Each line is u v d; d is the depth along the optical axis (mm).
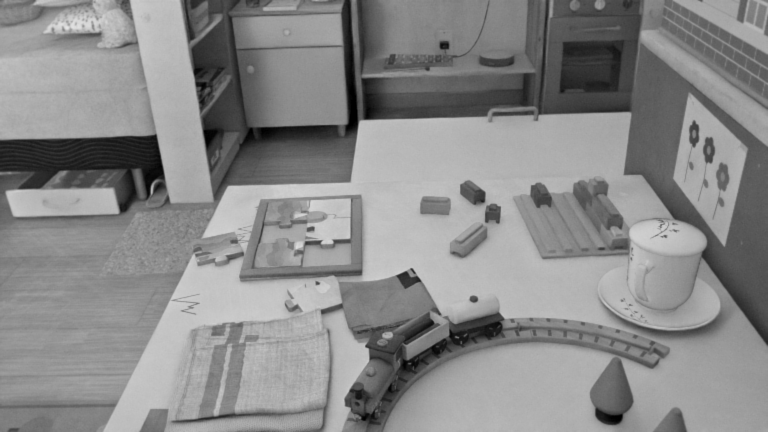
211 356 839
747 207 903
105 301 2013
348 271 996
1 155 2497
